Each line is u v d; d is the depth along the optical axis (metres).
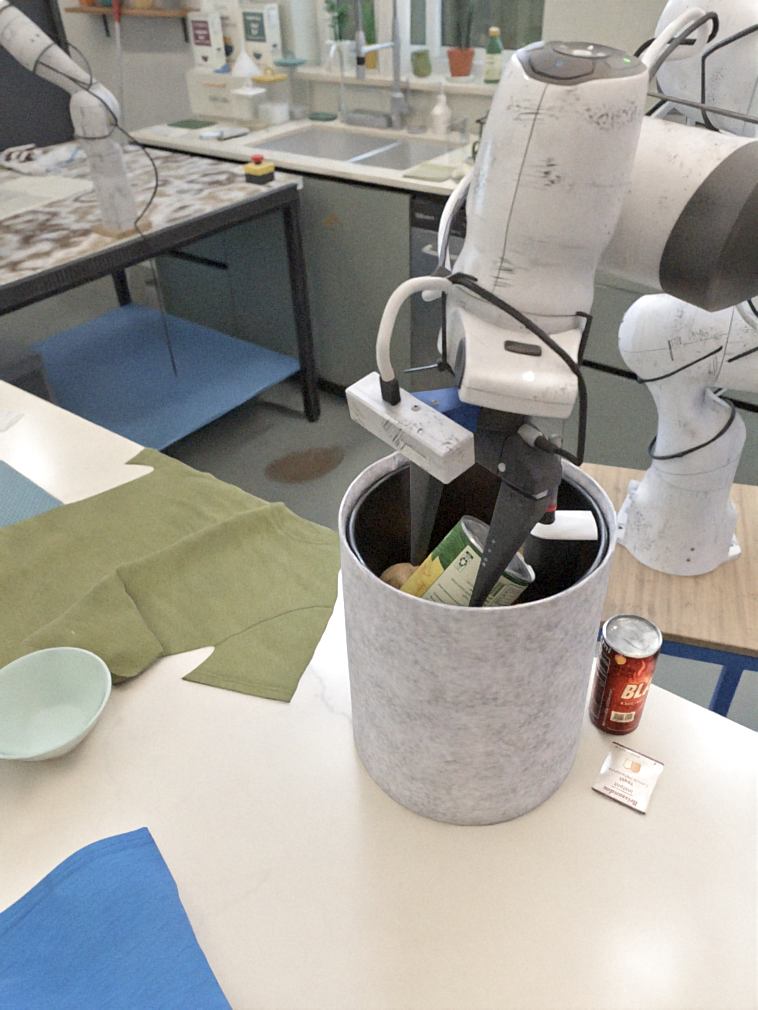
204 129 3.089
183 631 0.907
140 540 1.043
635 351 0.979
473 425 0.502
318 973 0.611
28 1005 0.581
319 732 0.791
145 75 3.736
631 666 0.710
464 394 0.429
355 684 0.688
